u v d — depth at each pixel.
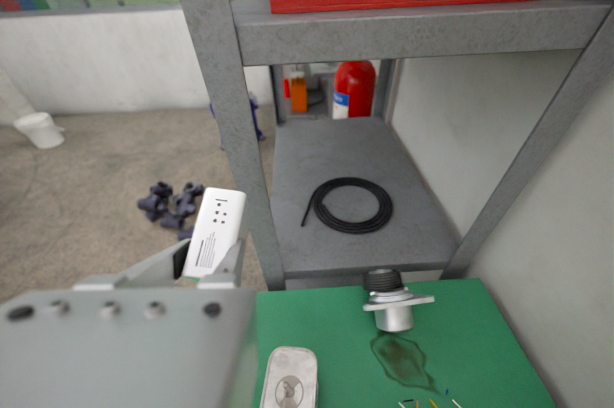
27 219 1.692
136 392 0.057
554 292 0.310
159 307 0.085
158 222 1.631
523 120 0.338
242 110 0.232
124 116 2.832
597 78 0.229
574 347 0.290
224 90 0.219
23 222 1.672
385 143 0.721
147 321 0.082
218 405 0.055
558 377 0.311
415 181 0.595
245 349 0.079
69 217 1.692
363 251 0.457
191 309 0.089
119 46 2.455
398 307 0.324
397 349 0.341
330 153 0.693
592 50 0.212
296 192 0.581
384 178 0.607
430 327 0.360
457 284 0.405
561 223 0.296
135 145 2.356
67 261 1.434
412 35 0.200
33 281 1.348
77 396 0.056
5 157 2.279
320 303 0.390
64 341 0.072
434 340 0.347
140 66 2.584
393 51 0.207
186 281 1.318
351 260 0.444
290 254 0.458
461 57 0.457
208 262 0.172
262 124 2.577
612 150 0.243
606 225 0.252
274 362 0.243
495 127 0.388
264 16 0.210
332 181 0.596
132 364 0.065
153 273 0.141
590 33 0.206
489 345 0.341
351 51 0.206
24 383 0.059
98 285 0.108
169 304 0.091
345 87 0.851
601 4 0.196
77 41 2.409
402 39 0.202
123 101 2.815
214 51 0.198
